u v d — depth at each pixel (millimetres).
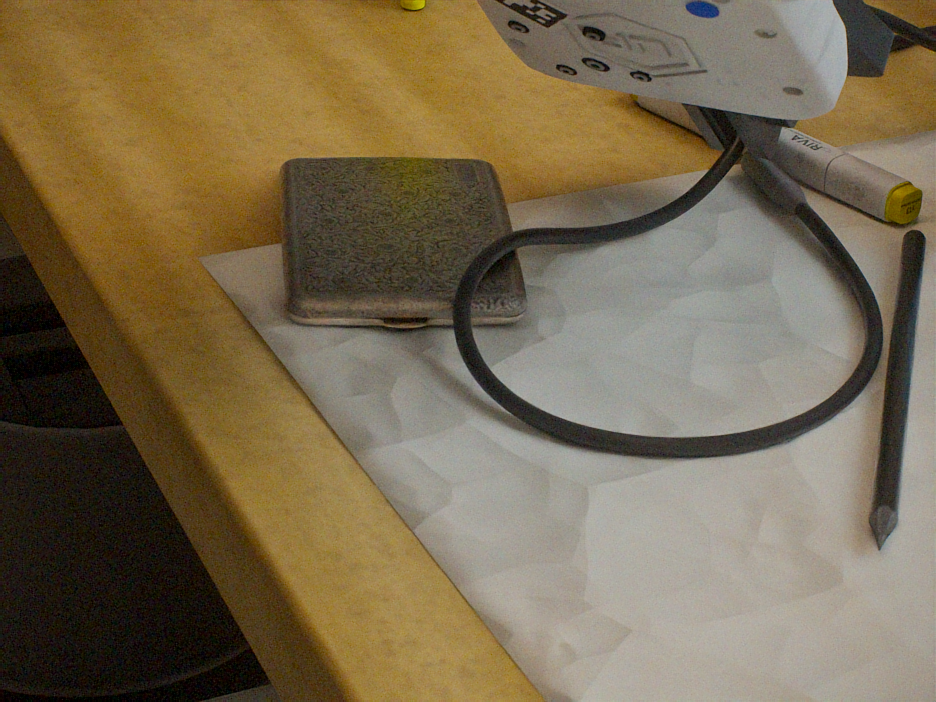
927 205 736
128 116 763
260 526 560
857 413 620
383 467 585
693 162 756
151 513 1534
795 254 701
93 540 1529
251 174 730
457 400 616
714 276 686
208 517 589
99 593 1547
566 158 753
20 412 1510
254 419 603
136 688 1585
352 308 642
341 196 696
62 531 1524
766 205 730
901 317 653
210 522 588
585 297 670
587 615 535
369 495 574
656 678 516
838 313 670
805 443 605
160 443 623
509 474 585
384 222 681
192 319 647
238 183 724
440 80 803
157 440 625
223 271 672
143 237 689
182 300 656
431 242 672
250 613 567
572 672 516
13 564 1537
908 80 825
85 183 718
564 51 645
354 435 597
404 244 670
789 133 747
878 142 777
